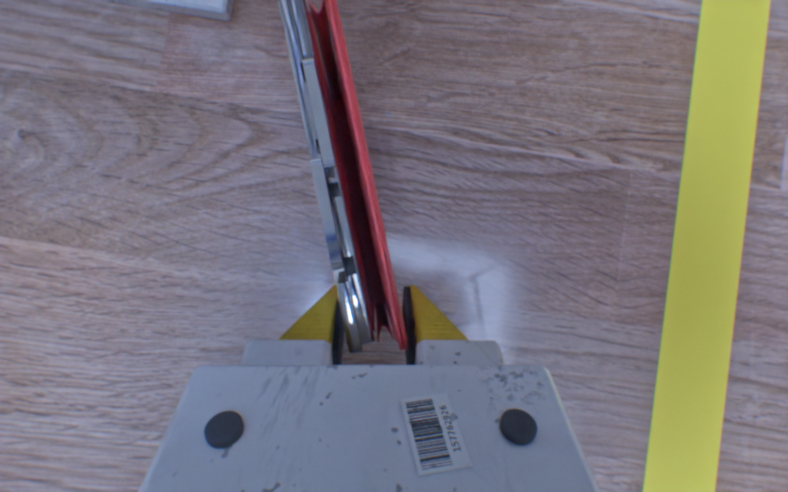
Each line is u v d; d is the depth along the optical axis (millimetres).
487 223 199
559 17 205
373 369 83
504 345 197
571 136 203
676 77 206
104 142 193
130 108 194
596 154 203
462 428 73
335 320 125
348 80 113
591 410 198
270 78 197
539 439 71
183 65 196
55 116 192
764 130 207
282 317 193
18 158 191
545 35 204
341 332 123
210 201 194
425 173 199
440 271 197
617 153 204
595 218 202
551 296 199
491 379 82
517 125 202
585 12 206
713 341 202
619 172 203
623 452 198
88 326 189
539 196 201
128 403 189
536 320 198
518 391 79
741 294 203
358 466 67
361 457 68
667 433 199
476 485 65
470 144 200
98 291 190
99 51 194
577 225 201
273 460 67
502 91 202
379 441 70
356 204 196
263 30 198
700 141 205
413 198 198
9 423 186
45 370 188
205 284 192
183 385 190
